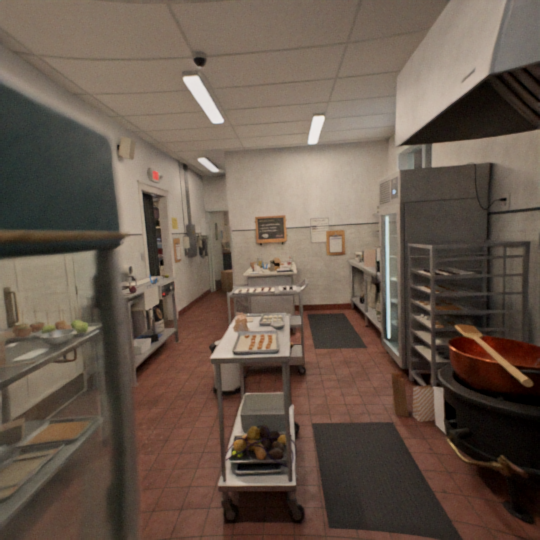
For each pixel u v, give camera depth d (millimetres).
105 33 2616
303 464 2243
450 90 1717
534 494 2095
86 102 3784
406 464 2212
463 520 1882
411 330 3188
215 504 1974
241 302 6099
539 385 1884
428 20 2696
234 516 1845
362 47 2911
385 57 3109
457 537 1796
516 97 2385
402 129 2373
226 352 1808
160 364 4086
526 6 1424
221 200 8656
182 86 3430
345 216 6129
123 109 3980
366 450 2345
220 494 2039
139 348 3855
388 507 1908
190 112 4129
